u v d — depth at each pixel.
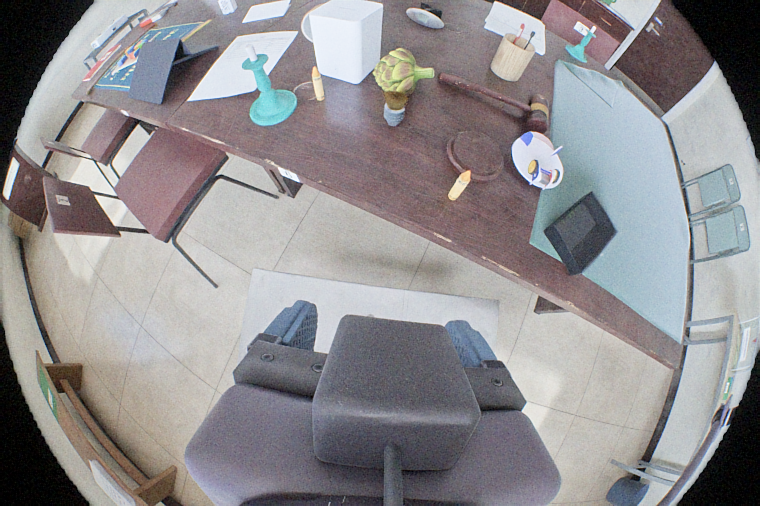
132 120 0.774
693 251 1.162
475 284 1.139
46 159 1.139
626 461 0.885
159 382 0.919
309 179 0.403
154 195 0.654
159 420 0.863
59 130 1.189
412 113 0.446
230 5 0.529
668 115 1.555
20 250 0.819
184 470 0.801
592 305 0.375
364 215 1.189
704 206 1.060
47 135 0.984
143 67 0.403
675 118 1.496
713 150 0.910
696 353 0.882
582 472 0.892
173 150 0.699
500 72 0.488
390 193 0.401
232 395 0.055
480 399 0.067
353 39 0.349
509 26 0.567
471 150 0.404
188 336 0.997
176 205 0.652
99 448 0.583
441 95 0.465
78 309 0.935
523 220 0.405
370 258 1.141
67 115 1.218
